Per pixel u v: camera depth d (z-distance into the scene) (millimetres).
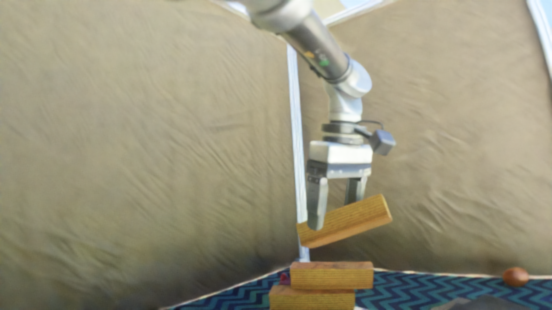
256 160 931
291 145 1089
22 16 370
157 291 607
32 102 407
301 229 416
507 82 614
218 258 765
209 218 757
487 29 634
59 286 430
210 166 773
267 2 176
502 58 616
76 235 470
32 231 400
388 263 861
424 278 733
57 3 425
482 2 631
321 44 255
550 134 547
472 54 673
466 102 699
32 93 406
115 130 557
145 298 576
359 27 920
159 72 652
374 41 883
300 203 1064
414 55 793
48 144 438
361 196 423
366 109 917
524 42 570
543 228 562
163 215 642
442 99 746
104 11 520
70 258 453
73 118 477
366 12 897
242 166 873
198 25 753
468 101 695
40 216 418
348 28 951
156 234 624
